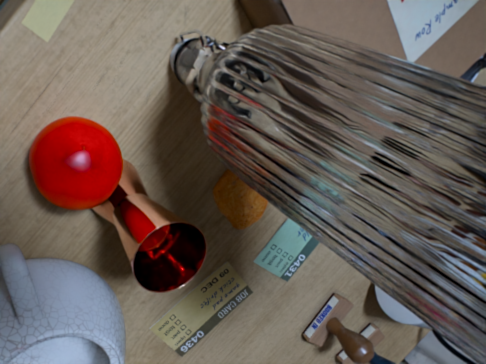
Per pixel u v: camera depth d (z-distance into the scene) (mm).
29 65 340
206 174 441
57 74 350
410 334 713
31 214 390
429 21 386
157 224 320
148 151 407
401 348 720
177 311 500
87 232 418
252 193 465
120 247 438
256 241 504
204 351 546
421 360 731
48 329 344
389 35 376
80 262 428
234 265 506
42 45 338
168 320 500
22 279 326
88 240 422
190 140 419
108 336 370
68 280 372
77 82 359
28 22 327
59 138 329
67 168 327
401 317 575
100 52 356
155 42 369
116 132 388
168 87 389
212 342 545
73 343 452
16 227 389
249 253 507
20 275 324
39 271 368
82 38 346
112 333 376
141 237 320
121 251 441
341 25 354
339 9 348
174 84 390
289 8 331
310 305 587
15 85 342
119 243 436
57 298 358
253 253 509
